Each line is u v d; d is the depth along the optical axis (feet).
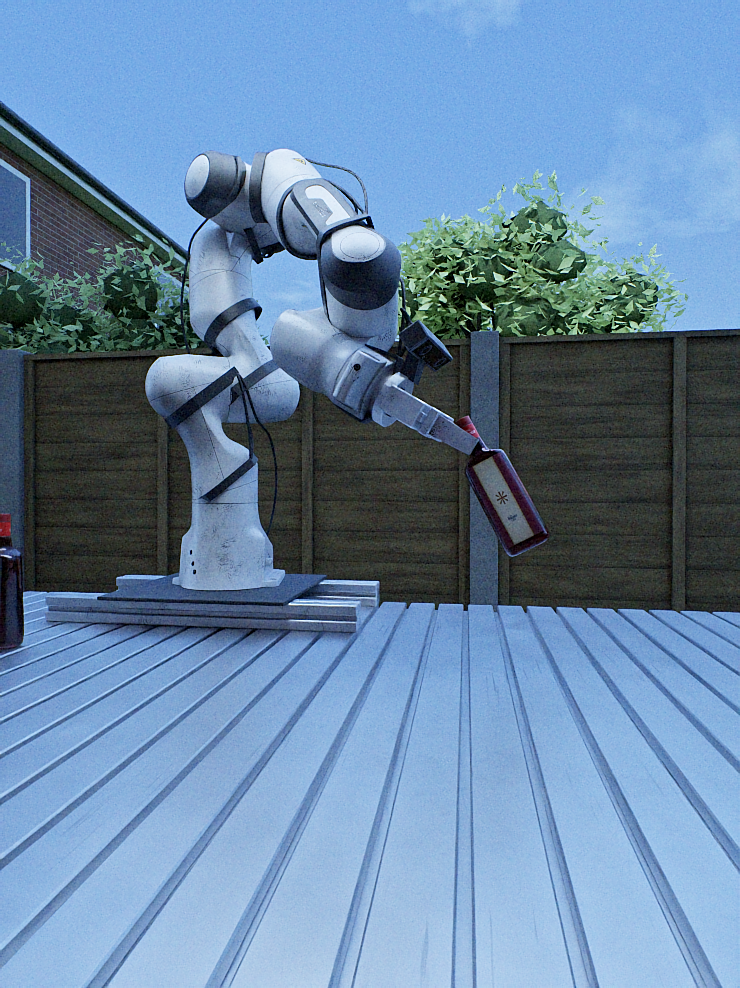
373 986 0.897
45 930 1.009
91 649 2.745
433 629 3.168
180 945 0.976
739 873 1.165
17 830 1.301
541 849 1.238
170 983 0.902
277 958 0.950
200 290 3.527
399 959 0.949
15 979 0.908
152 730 1.836
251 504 3.506
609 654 2.685
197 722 1.899
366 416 2.678
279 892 1.105
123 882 1.131
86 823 1.329
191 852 1.244
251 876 1.150
